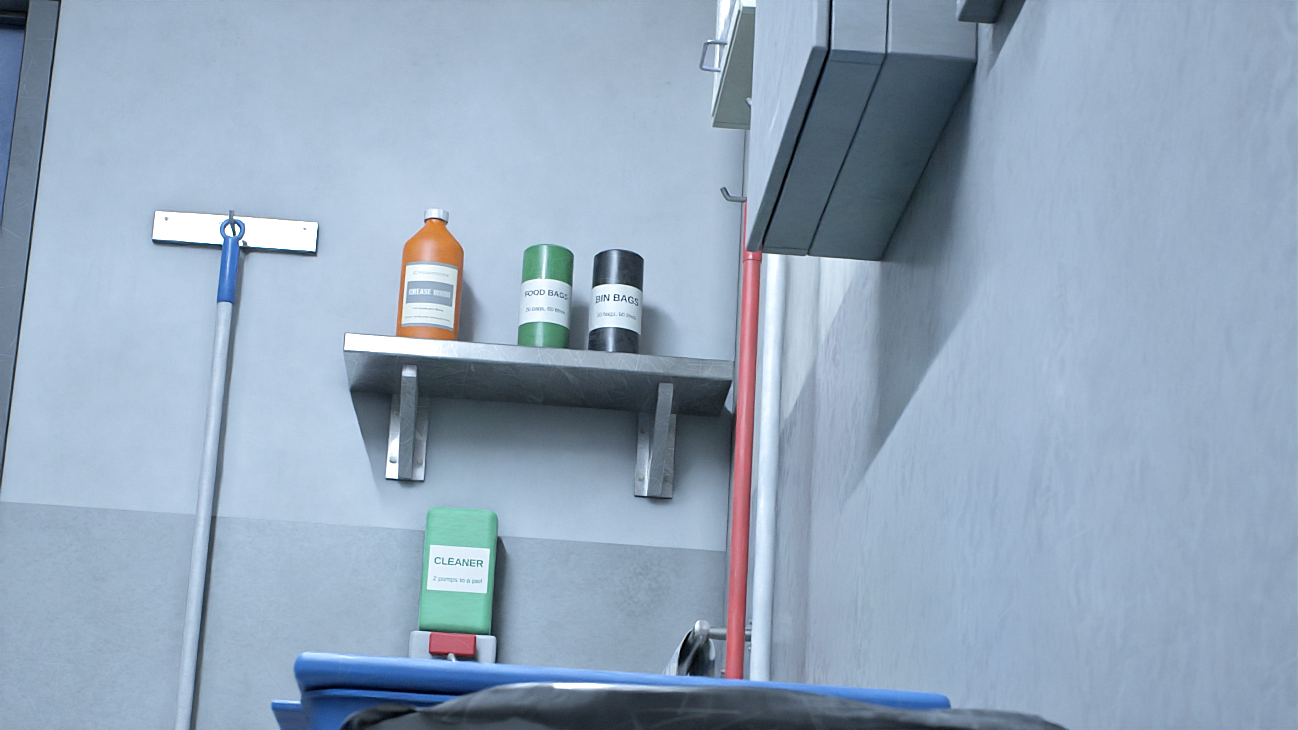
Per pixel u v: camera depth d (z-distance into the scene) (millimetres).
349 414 3771
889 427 2246
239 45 3912
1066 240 1576
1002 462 1728
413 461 3753
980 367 1833
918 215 2167
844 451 2531
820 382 2764
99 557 3686
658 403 3655
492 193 3879
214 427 3692
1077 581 1482
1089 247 1511
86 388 3751
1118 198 1446
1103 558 1422
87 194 3831
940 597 1931
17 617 3654
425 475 3755
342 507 3733
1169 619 1275
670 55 3961
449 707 1070
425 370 3653
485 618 3612
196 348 3780
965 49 1934
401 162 3881
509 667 1493
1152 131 1379
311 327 3802
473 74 3928
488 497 3753
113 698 3633
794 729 1012
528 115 3917
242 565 3698
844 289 2625
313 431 3760
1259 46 1188
